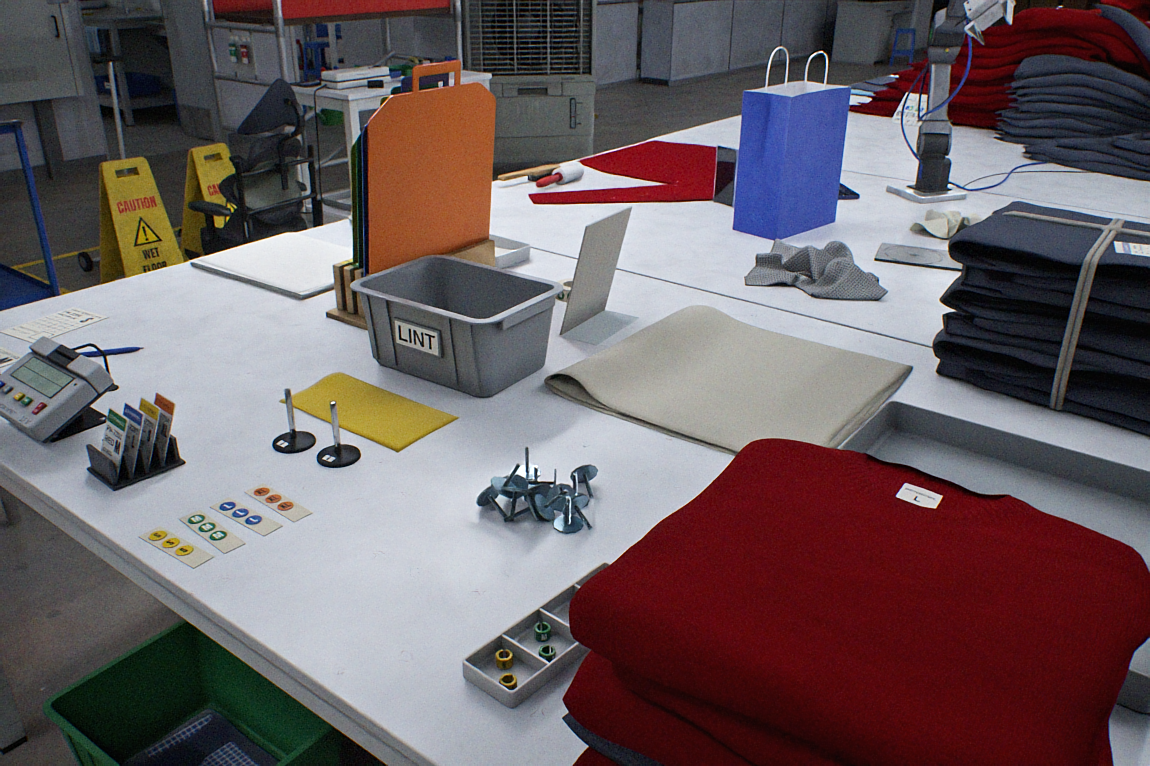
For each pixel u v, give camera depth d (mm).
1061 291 1417
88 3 8794
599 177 2841
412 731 872
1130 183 2836
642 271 2058
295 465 1303
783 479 885
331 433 1386
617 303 1880
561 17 6640
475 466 1304
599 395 1472
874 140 3389
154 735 2033
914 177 2878
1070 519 1190
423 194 1726
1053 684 644
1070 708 624
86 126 6694
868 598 727
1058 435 1399
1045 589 737
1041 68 3267
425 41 6506
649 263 2108
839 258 1946
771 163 2219
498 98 6359
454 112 1716
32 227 5512
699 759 699
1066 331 1396
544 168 2800
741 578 747
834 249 2030
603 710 748
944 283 2005
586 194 2619
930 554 780
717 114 9111
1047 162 3088
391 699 908
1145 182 2850
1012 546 789
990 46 3492
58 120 6536
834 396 1492
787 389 1519
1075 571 758
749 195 2287
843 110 2296
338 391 1506
